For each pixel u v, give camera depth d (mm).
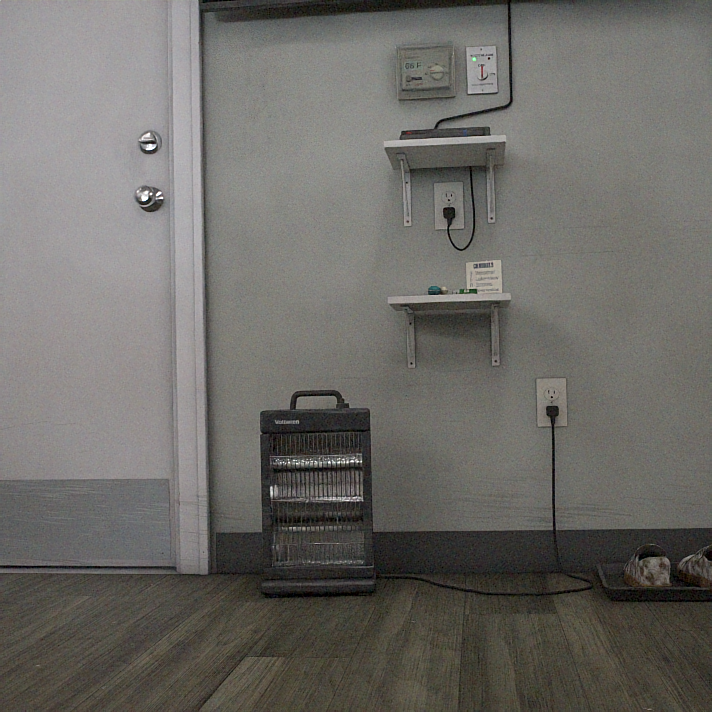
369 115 2508
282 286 2520
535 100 2461
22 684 1575
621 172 2432
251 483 2514
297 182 2524
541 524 2429
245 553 2508
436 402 2467
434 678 1568
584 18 2453
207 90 2559
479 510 2447
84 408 2602
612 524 2409
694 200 2410
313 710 1425
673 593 2058
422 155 2327
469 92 2475
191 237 2532
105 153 2616
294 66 2534
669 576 2309
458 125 2481
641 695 1450
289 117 2532
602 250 2432
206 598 2217
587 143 2443
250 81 2546
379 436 2481
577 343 2432
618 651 1694
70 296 2616
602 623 1895
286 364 2513
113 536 2581
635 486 2406
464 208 2473
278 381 2514
